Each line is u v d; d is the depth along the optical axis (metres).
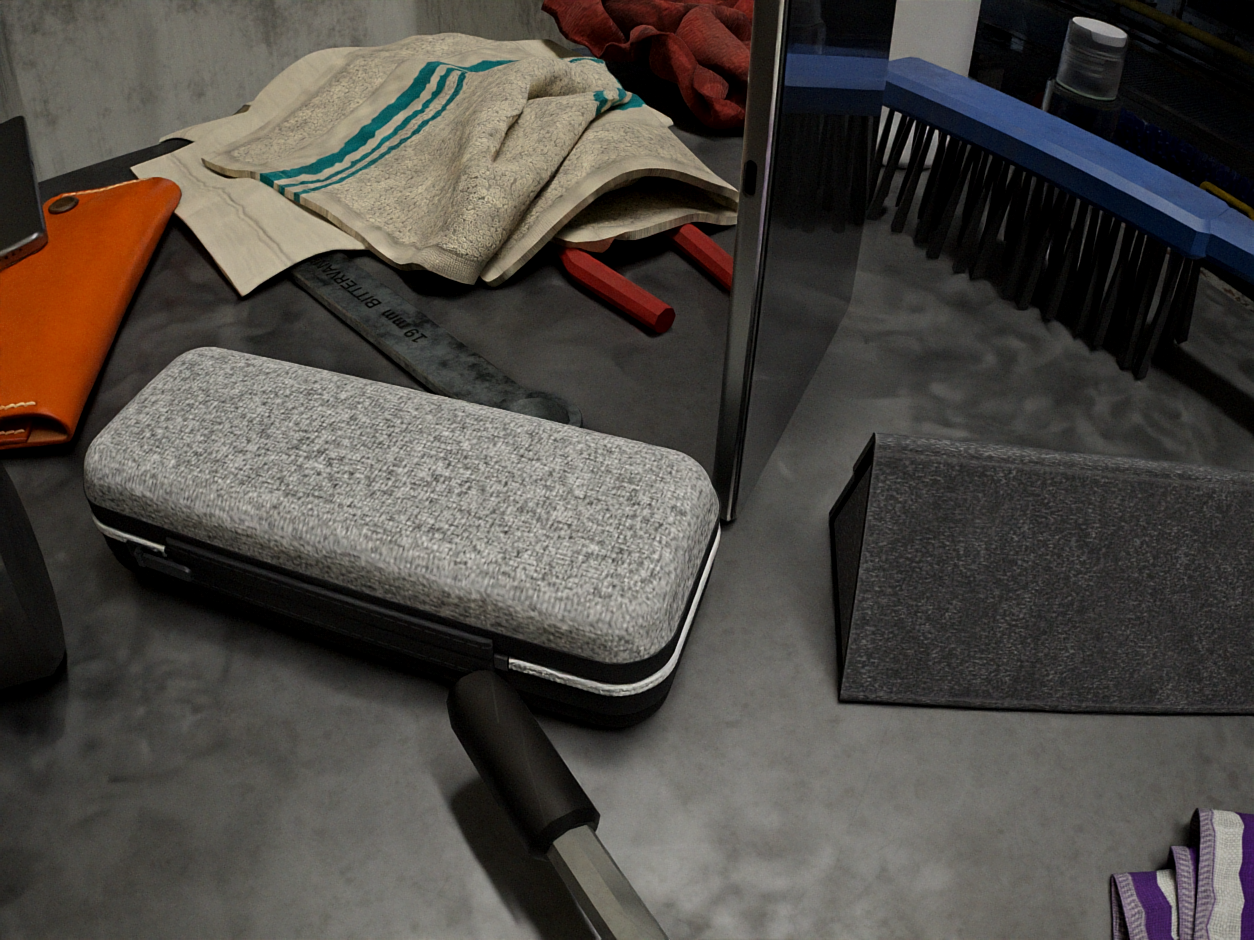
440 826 0.205
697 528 0.221
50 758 0.210
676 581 0.210
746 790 0.214
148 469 0.225
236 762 0.214
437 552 0.207
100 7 0.910
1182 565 0.216
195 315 0.349
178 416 0.237
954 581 0.221
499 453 0.229
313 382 0.248
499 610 0.204
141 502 0.225
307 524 0.213
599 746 0.222
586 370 0.326
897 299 0.364
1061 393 0.324
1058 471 0.214
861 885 0.196
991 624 0.223
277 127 0.450
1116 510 0.214
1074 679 0.224
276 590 0.223
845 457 0.297
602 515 0.215
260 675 0.233
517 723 0.186
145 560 0.231
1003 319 0.357
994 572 0.220
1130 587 0.218
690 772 0.217
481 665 0.214
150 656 0.235
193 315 0.349
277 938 0.183
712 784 0.215
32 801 0.201
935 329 0.350
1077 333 0.348
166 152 0.463
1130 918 0.181
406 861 0.199
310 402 0.242
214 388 0.246
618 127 0.379
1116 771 0.214
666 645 0.206
